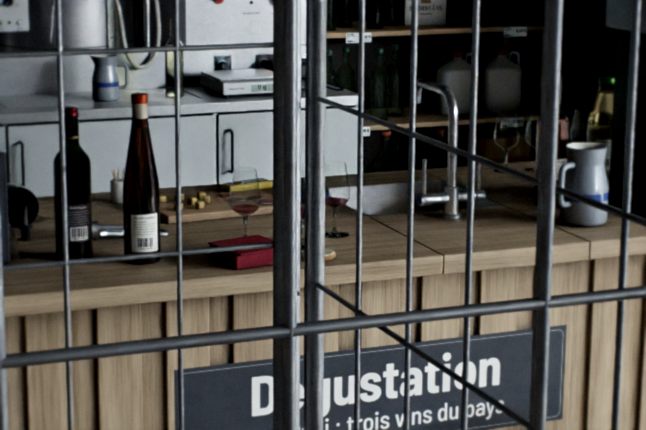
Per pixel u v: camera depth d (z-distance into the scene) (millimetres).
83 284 2965
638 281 3563
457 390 3430
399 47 7570
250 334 471
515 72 7463
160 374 3176
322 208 1238
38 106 5897
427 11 7283
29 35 6314
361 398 3345
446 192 3519
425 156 7744
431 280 3349
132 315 3114
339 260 3155
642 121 3519
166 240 3308
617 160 3627
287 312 474
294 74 459
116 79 6015
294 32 456
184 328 3161
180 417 1232
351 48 7478
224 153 6069
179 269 1206
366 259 3165
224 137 6055
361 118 1142
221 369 3210
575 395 3563
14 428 3085
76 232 3114
